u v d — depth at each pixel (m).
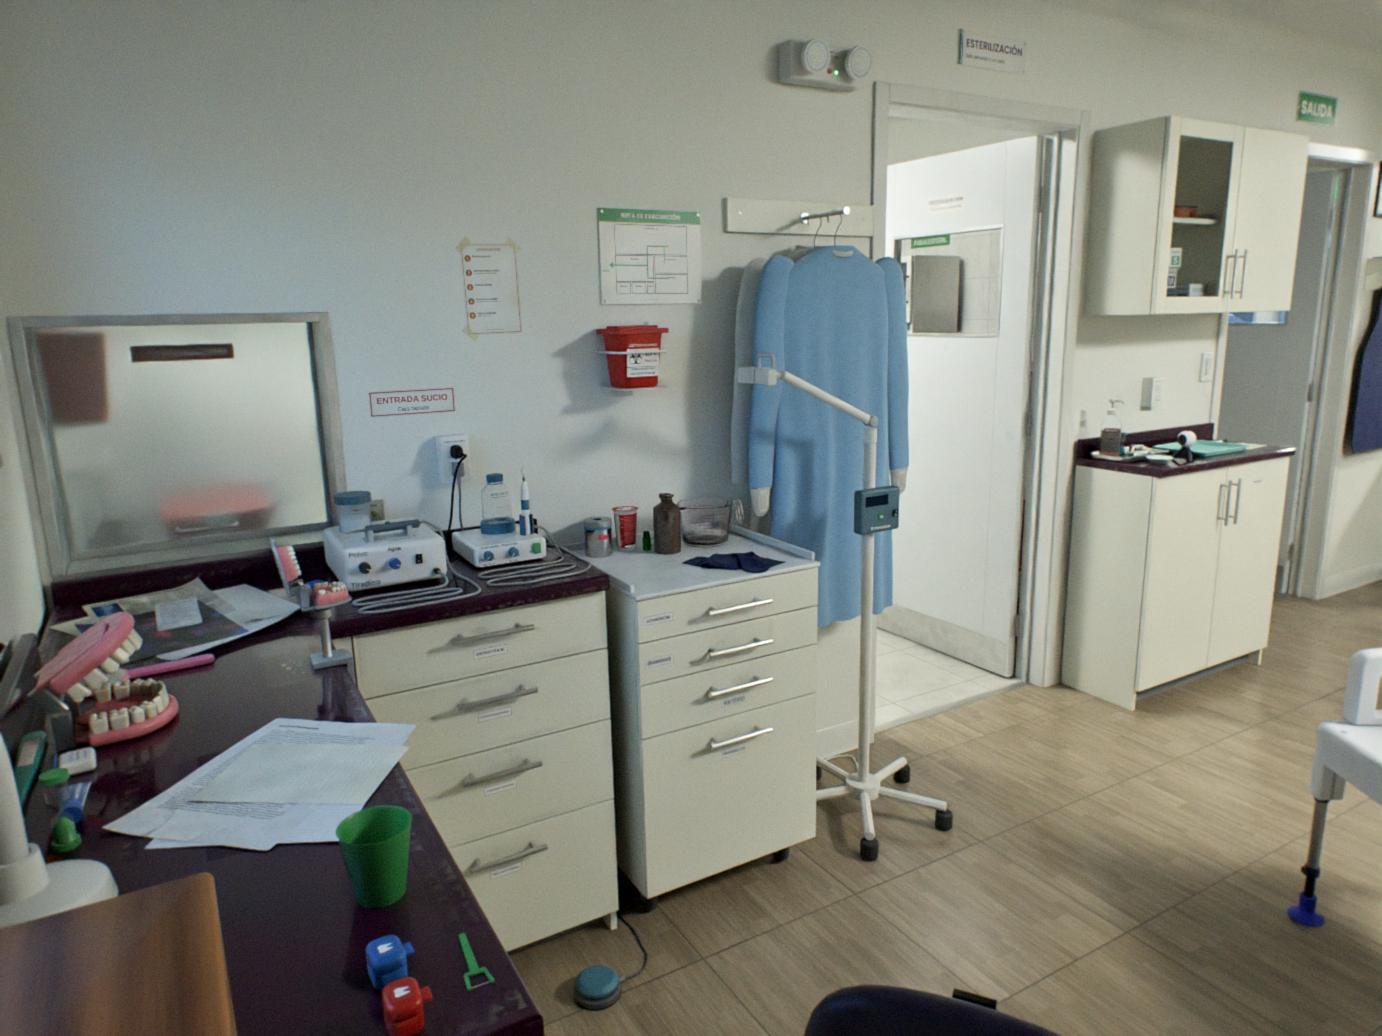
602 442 2.430
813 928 2.190
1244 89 3.554
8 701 1.201
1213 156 3.238
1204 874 2.367
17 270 1.747
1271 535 3.577
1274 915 2.203
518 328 2.260
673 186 2.406
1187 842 2.510
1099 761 2.967
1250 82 3.565
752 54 2.455
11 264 1.741
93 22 1.740
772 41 2.479
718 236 2.499
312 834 0.994
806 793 2.350
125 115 1.790
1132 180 3.078
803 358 2.489
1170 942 2.117
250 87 1.887
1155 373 3.581
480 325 2.212
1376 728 2.065
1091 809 2.685
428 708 1.849
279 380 2.126
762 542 2.434
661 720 2.083
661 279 2.428
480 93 2.119
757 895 2.319
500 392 2.266
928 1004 0.926
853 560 2.700
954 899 2.287
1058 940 2.131
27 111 1.714
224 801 1.062
